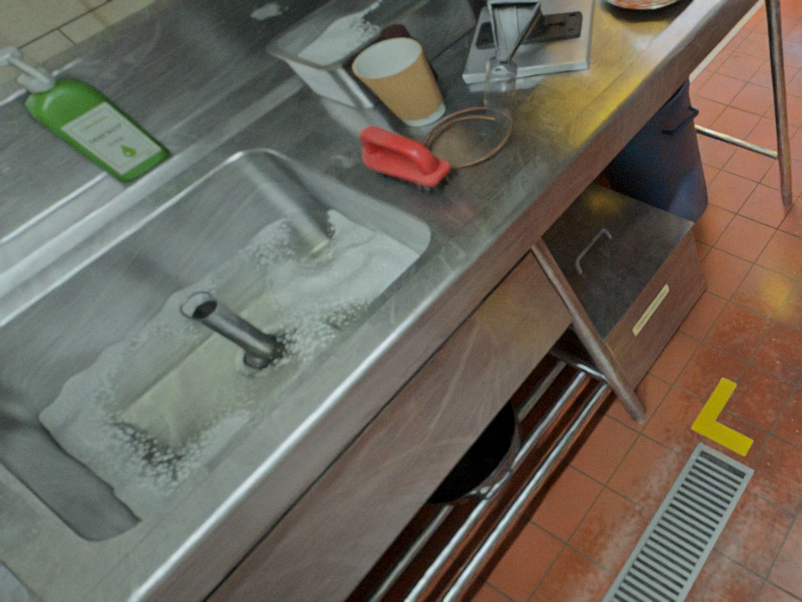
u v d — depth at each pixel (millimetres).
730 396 1647
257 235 1097
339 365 758
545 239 1590
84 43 935
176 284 1019
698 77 2448
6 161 893
